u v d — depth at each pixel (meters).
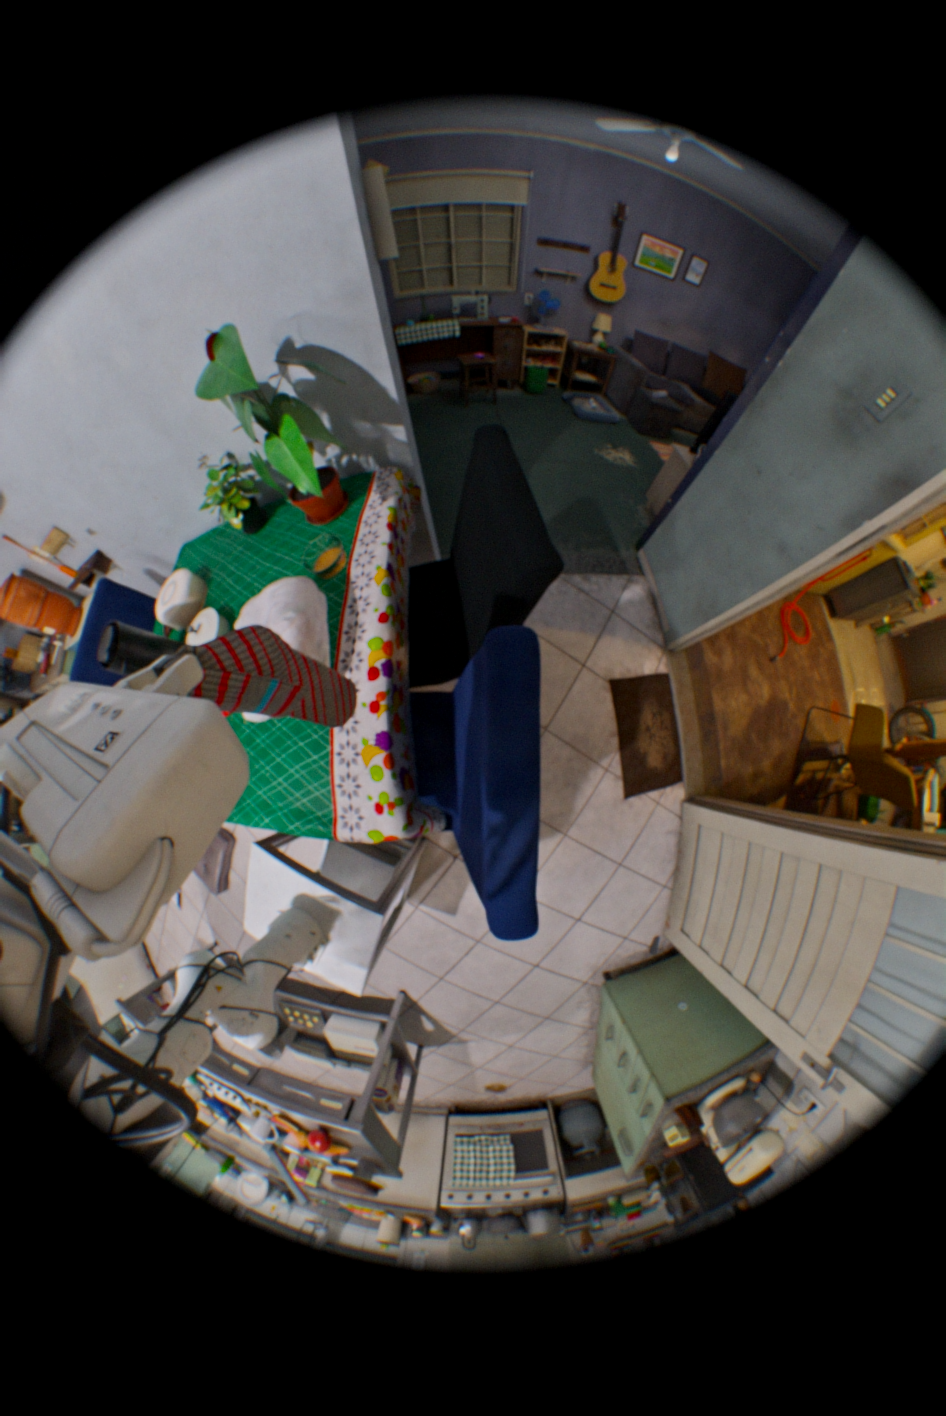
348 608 0.580
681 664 1.366
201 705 0.065
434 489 1.603
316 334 0.250
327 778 0.507
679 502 1.017
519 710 0.341
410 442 0.655
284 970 0.352
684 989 0.675
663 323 1.105
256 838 1.157
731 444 0.596
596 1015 0.924
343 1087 0.660
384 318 0.280
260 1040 0.163
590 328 1.369
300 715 0.259
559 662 1.367
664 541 1.224
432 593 0.934
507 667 0.352
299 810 0.490
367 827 0.486
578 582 1.459
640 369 1.354
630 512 1.589
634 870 1.151
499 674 0.356
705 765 1.257
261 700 0.170
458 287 1.012
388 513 0.628
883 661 1.429
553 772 1.263
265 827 0.474
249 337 0.191
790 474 0.424
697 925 0.824
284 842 0.700
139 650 0.371
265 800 0.492
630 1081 0.378
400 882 0.751
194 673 0.110
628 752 1.269
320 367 0.277
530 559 0.387
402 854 1.044
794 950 0.328
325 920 0.539
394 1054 0.677
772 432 0.411
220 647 0.136
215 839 1.045
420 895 1.133
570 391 1.851
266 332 0.199
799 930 0.350
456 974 1.025
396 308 1.127
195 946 0.907
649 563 1.412
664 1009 0.608
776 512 0.536
